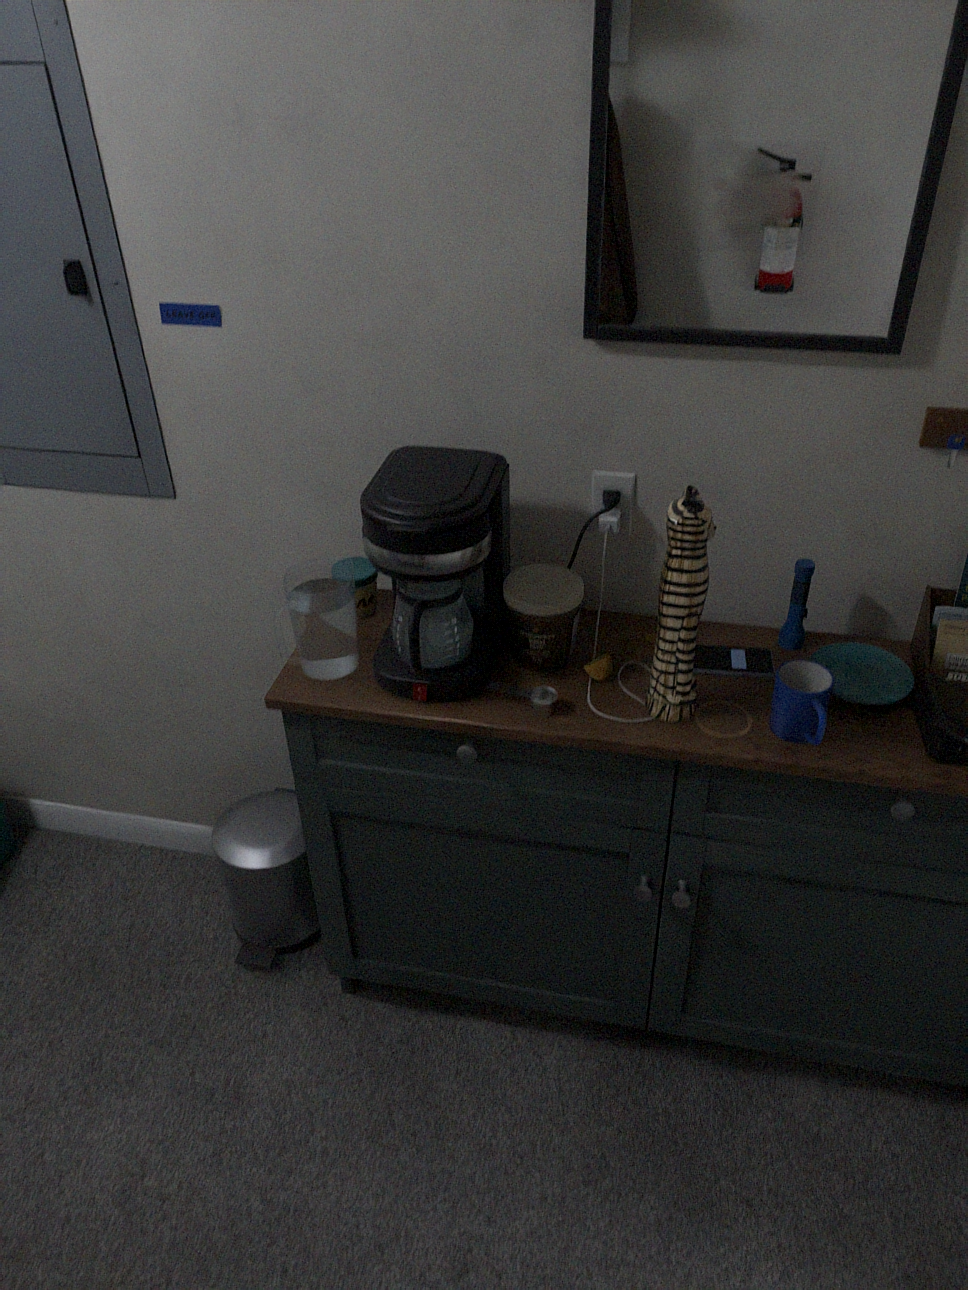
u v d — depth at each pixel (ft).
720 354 4.861
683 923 5.559
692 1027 6.073
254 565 6.216
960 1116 6.036
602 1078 6.288
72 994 6.880
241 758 7.252
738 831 5.082
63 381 5.719
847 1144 5.913
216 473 5.885
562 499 5.495
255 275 5.138
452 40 4.338
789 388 4.883
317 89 4.568
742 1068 6.321
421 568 4.659
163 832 7.868
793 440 5.027
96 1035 6.617
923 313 4.559
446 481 4.766
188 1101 6.226
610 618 5.704
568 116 4.410
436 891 5.899
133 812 7.879
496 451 5.415
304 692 5.209
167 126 4.806
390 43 4.397
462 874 5.762
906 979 5.470
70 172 5.016
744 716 4.970
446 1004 6.748
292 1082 6.314
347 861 5.917
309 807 5.675
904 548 5.230
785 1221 5.570
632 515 5.459
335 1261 5.455
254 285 5.170
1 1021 6.720
